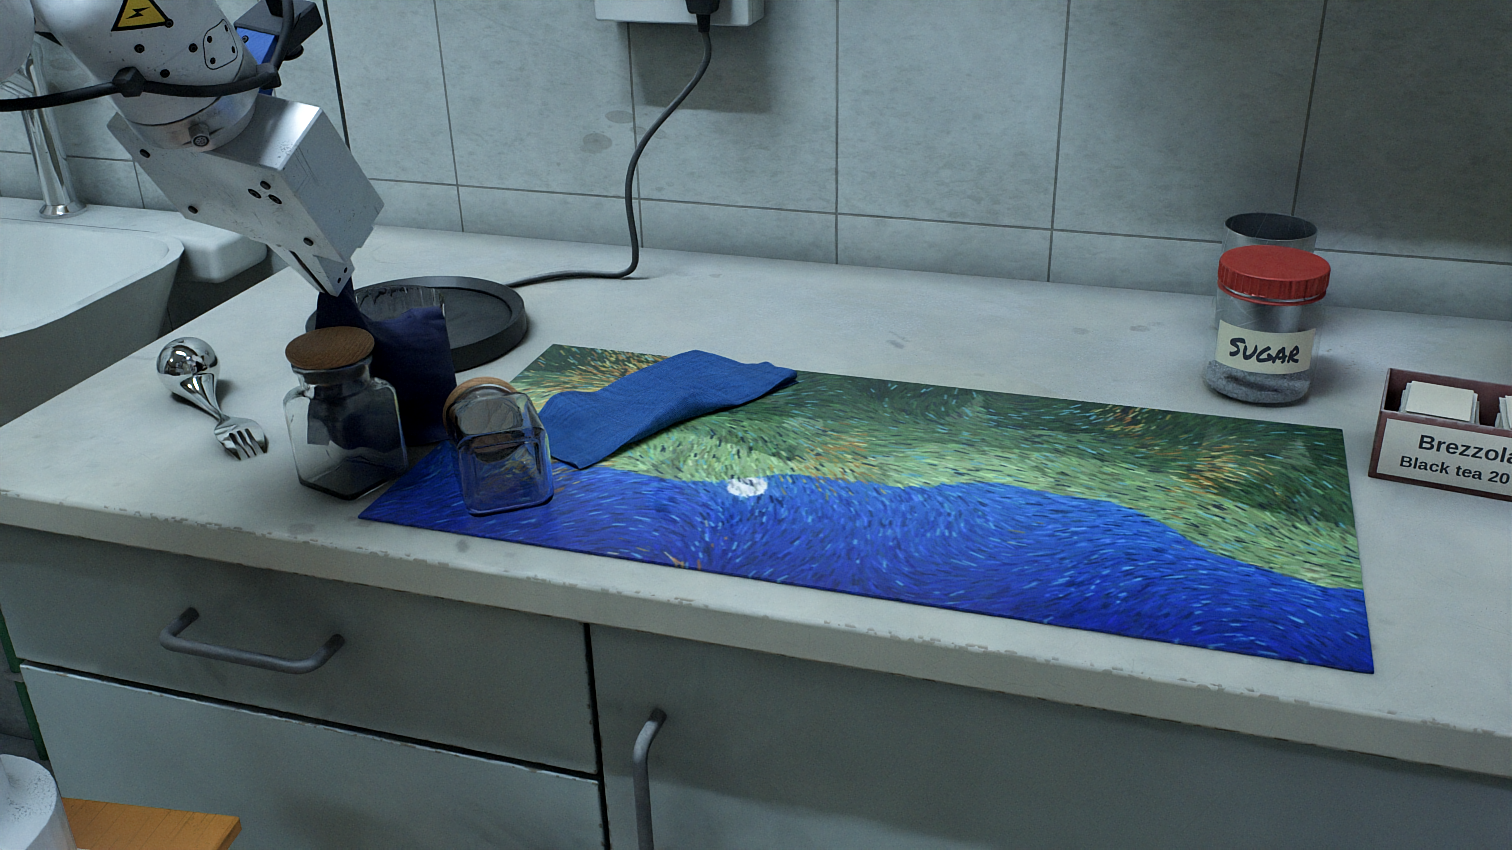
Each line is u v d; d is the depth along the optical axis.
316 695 0.983
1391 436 0.901
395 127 1.397
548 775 0.947
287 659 0.923
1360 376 1.063
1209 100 1.150
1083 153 1.200
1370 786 0.756
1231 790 0.784
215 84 0.733
